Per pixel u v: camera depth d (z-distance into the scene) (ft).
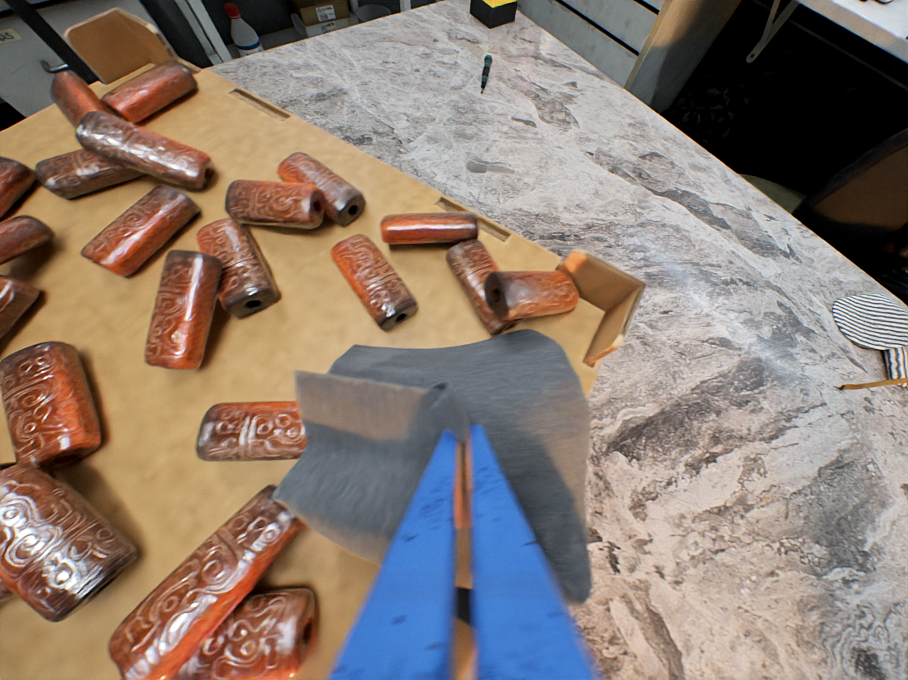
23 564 0.303
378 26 1.804
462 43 1.806
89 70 1.227
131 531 0.374
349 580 0.374
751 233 1.408
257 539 0.334
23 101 1.855
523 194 1.380
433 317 0.518
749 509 0.952
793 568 0.898
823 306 1.282
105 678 0.323
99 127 0.492
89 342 0.456
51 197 0.547
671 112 3.450
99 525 0.343
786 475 1.001
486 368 0.423
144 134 0.520
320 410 0.353
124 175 0.553
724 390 1.098
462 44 1.802
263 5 3.242
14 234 0.451
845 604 0.872
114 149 0.500
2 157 0.516
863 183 1.397
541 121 1.588
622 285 0.487
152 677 0.262
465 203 1.331
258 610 0.325
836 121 2.532
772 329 1.216
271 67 1.580
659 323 1.182
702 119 3.260
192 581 0.303
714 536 0.915
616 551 0.880
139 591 0.353
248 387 0.451
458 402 0.293
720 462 1.000
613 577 0.855
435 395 0.322
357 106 1.516
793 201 2.473
